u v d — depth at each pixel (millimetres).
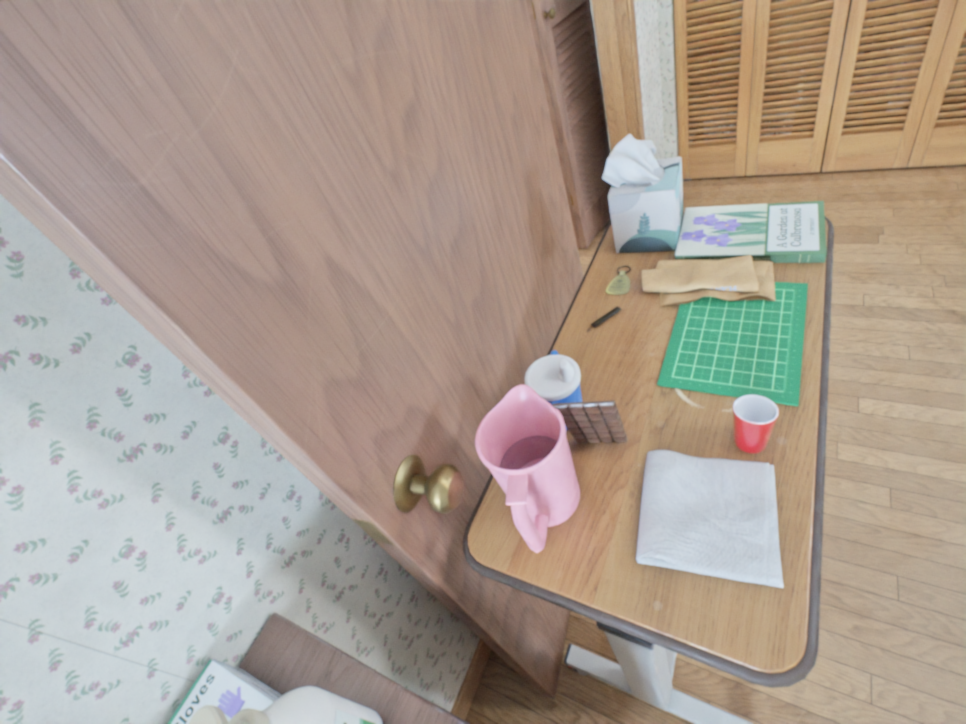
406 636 952
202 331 339
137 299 309
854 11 1761
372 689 557
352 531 786
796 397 641
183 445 538
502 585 845
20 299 408
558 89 1841
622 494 625
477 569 621
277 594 672
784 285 776
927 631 1051
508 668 1239
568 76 1875
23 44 249
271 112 389
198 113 334
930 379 1420
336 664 587
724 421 652
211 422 563
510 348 866
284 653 616
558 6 1726
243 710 402
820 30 1841
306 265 425
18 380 413
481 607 767
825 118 2034
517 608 914
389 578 884
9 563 421
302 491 689
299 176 417
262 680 601
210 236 343
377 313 517
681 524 570
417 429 591
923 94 1849
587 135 2081
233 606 615
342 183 466
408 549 577
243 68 366
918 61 1849
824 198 2084
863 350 1547
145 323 330
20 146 248
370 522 520
